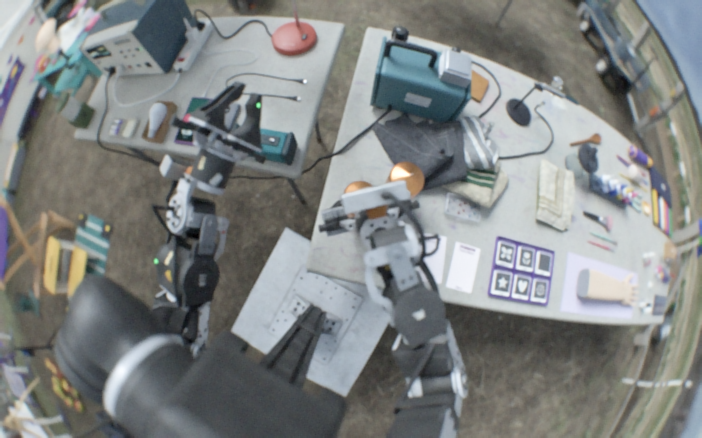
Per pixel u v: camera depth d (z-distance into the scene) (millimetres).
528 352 1250
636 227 625
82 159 1483
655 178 632
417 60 548
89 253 1305
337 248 627
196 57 730
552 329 1270
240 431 127
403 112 684
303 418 176
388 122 666
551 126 682
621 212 635
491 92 698
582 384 1185
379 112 684
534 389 1209
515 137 674
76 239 1378
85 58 864
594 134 667
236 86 322
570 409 1156
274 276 876
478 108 688
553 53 1613
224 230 379
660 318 546
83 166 1473
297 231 1381
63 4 1466
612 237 621
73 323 141
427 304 308
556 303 595
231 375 183
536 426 1157
